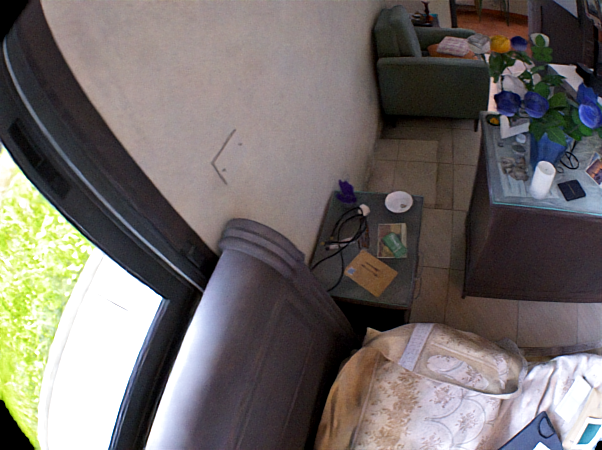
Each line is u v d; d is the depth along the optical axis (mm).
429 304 1483
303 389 754
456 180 1895
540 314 1247
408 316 1375
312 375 802
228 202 711
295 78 963
